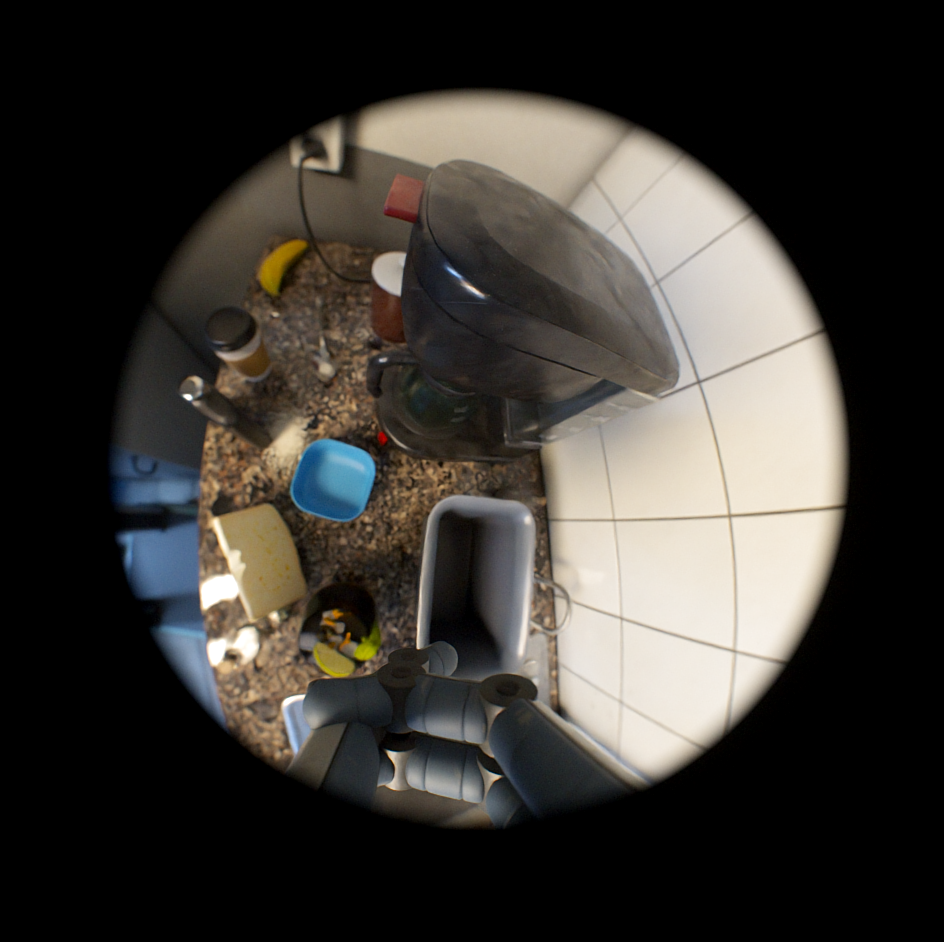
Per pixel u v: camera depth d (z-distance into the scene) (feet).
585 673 1.125
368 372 0.805
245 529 0.698
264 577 0.695
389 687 0.180
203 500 0.786
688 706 0.619
